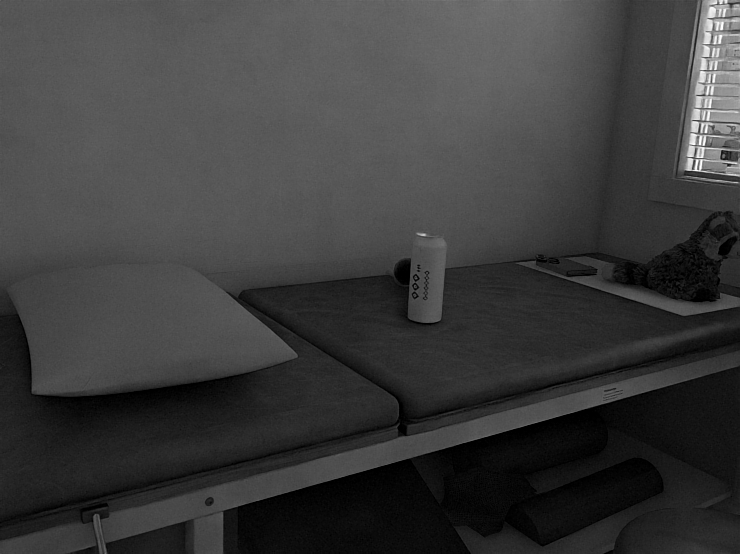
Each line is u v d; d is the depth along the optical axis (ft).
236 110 5.022
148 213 4.843
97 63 4.465
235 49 4.923
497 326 4.608
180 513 2.976
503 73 6.271
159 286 3.727
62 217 4.550
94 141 4.555
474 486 5.493
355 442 3.398
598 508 5.315
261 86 5.084
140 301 3.409
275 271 5.469
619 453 6.435
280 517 4.600
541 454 5.851
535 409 4.077
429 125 5.959
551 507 5.136
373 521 4.743
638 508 5.555
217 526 3.088
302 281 5.619
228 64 4.919
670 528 3.887
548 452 5.891
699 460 6.720
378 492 4.952
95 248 4.703
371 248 5.910
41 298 3.586
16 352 3.734
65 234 4.582
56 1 4.268
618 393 4.481
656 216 6.878
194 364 3.153
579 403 4.288
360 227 5.805
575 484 5.447
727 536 3.840
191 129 4.878
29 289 3.810
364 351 4.060
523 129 6.545
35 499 2.601
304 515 4.655
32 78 4.287
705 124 6.666
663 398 6.986
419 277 4.486
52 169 4.457
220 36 4.847
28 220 4.446
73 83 4.415
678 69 6.506
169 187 4.882
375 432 3.408
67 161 4.494
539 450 5.841
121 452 2.806
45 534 2.683
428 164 6.041
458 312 4.877
